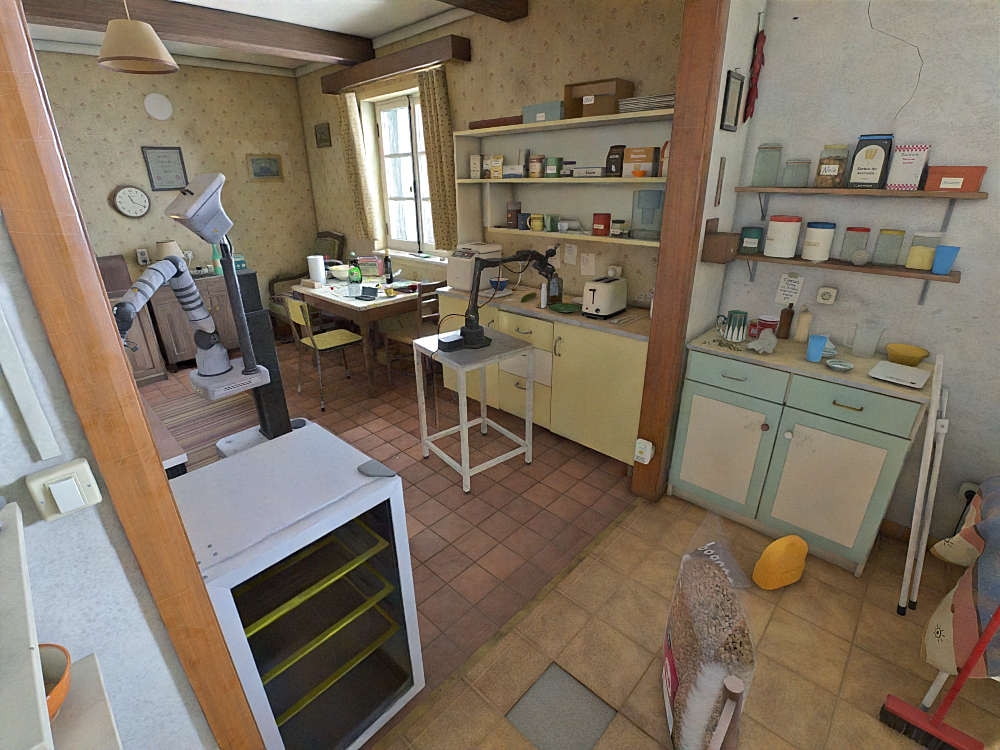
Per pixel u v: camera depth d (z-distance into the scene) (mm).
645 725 1420
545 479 2626
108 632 700
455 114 3276
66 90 3400
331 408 3480
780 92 1969
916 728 1345
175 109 3926
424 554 2110
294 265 5038
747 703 1470
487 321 3003
